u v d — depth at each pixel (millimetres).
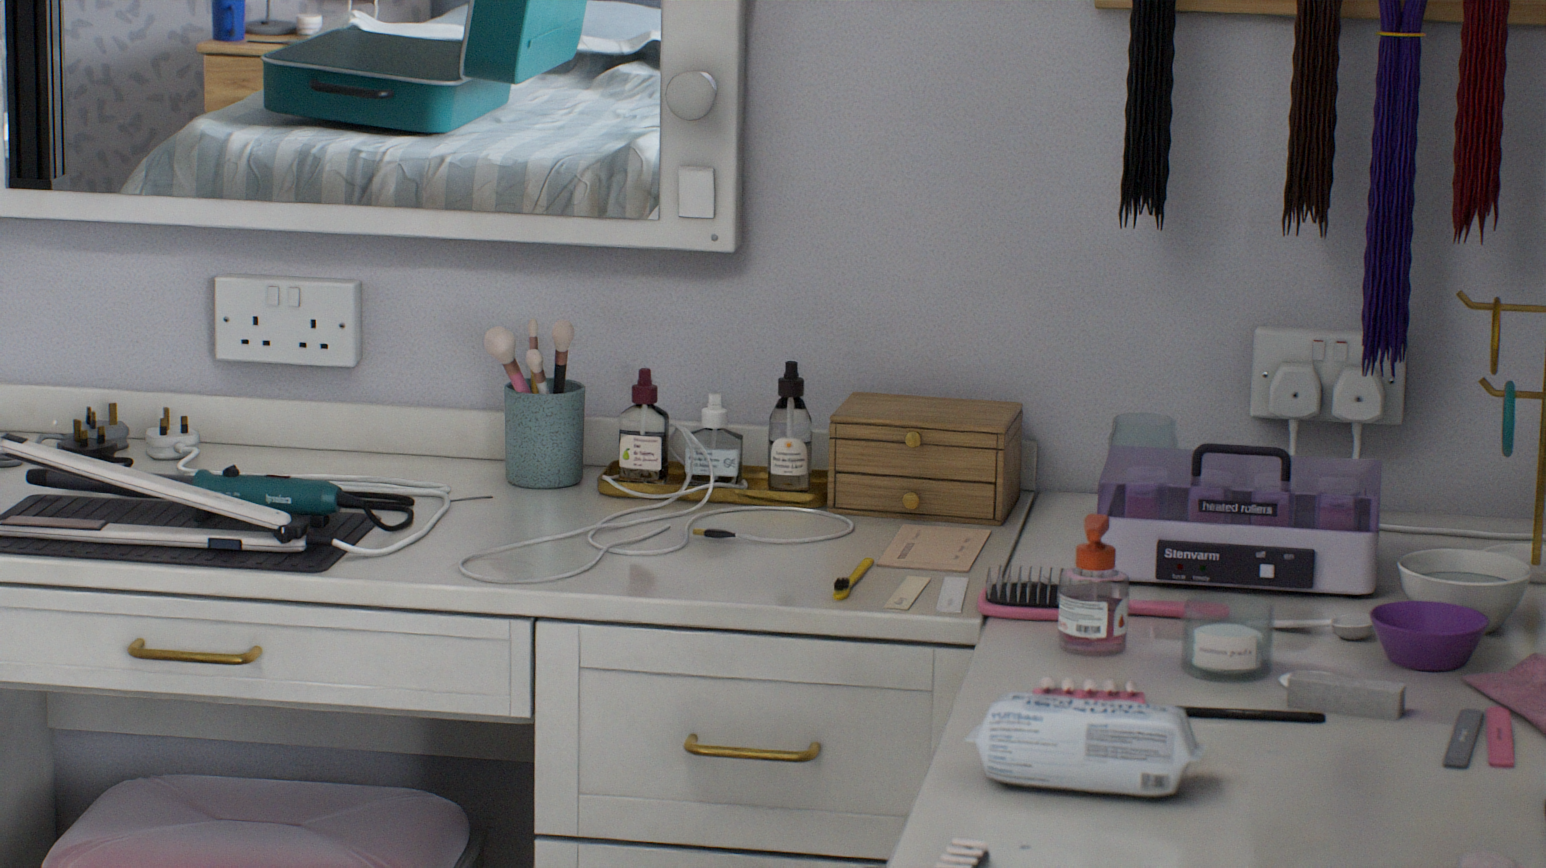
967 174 3677
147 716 3909
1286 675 3109
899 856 2676
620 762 3360
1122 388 3699
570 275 3765
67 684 3428
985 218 3684
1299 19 3509
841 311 3728
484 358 3799
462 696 3368
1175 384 3689
